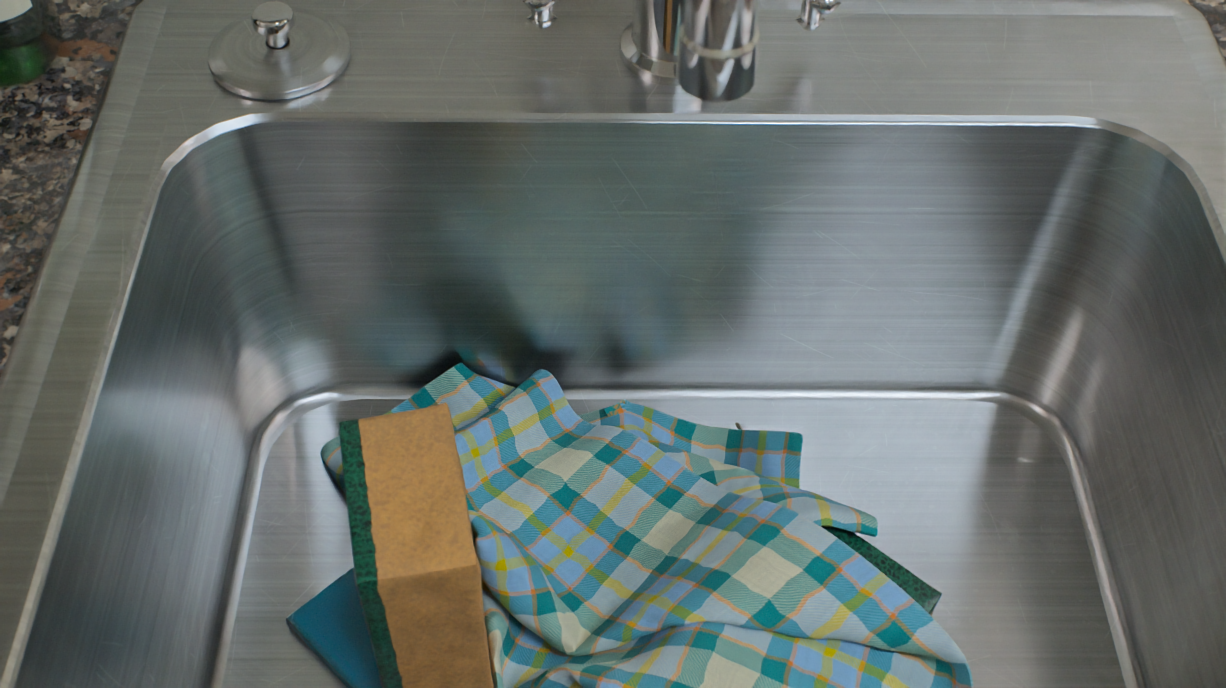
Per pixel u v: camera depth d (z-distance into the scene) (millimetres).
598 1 731
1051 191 707
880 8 732
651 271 741
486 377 794
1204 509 629
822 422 789
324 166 692
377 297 751
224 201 688
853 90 689
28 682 490
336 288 747
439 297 752
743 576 640
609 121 676
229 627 699
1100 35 721
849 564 637
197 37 709
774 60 704
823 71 698
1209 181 650
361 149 685
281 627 700
